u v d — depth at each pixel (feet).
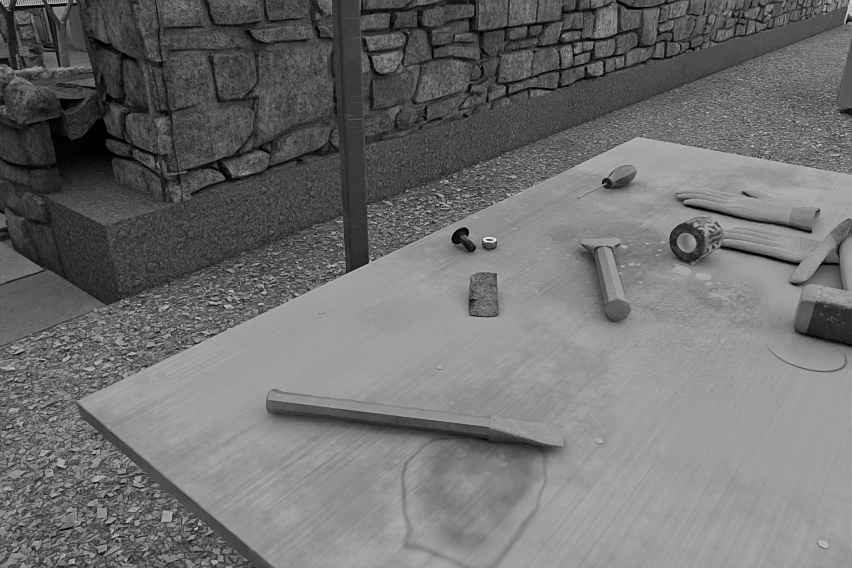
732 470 1.668
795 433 1.797
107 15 7.236
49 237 8.248
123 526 4.545
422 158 11.081
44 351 6.557
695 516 1.531
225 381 2.002
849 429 1.813
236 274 8.150
